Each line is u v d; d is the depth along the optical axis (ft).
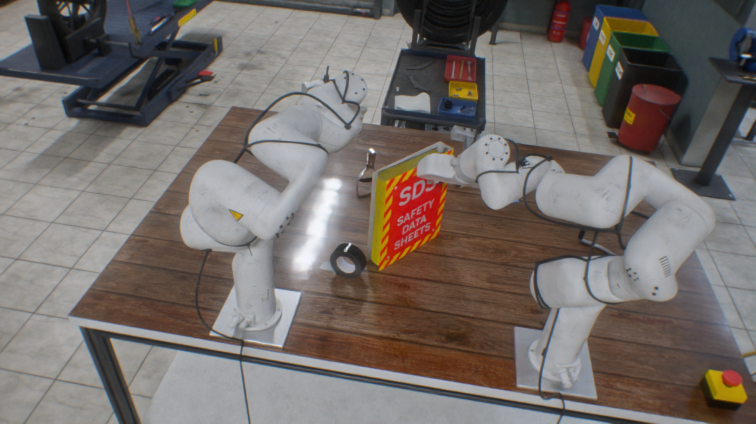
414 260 5.316
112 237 9.510
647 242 2.842
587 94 15.315
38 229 9.554
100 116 12.516
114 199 10.345
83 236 9.485
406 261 5.298
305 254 5.290
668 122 13.565
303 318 4.663
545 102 14.739
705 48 12.126
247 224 3.062
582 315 3.892
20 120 12.409
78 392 7.122
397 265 5.246
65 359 7.505
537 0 18.319
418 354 4.440
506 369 4.374
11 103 13.002
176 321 4.553
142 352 7.680
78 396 7.077
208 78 13.075
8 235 9.386
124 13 13.054
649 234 2.867
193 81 14.462
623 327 4.795
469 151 3.895
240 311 4.444
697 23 12.689
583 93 15.350
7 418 6.768
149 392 7.193
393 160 6.701
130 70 14.685
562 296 3.471
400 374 4.293
